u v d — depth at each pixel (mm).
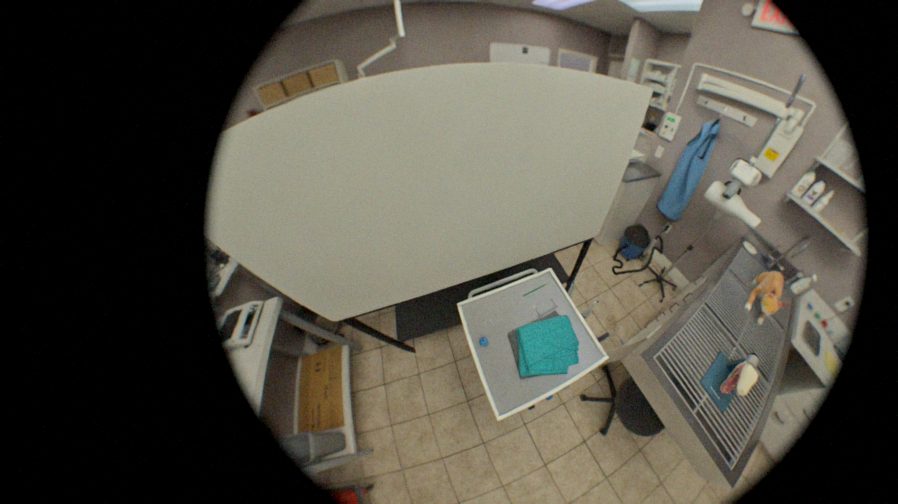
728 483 226
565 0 1718
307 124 214
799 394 474
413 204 465
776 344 535
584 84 430
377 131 304
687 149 1266
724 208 995
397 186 409
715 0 602
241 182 176
